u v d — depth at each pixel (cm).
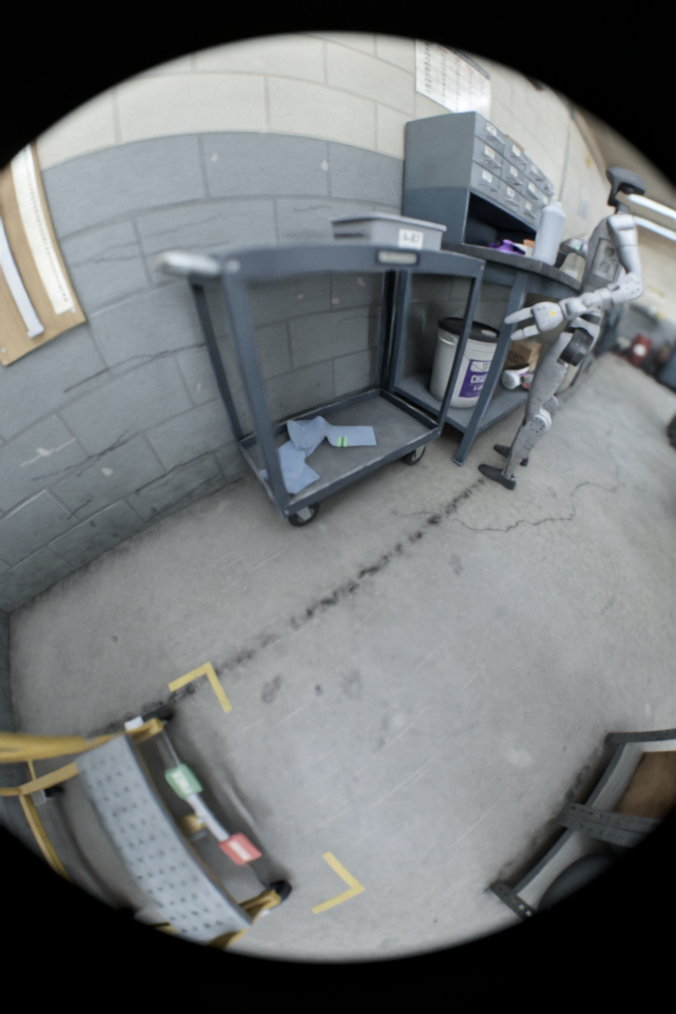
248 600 81.2
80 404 57.1
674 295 183.2
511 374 125.9
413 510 103.1
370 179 56.5
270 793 45.1
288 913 20.2
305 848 35.0
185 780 34.1
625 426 153.0
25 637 63.1
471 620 74.2
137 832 21.7
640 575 74.3
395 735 54.9
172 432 83.3
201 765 48.4
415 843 34.5
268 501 107.8
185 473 97.0
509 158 41.1
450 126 34.2
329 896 24.8
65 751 25.0
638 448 133.7
